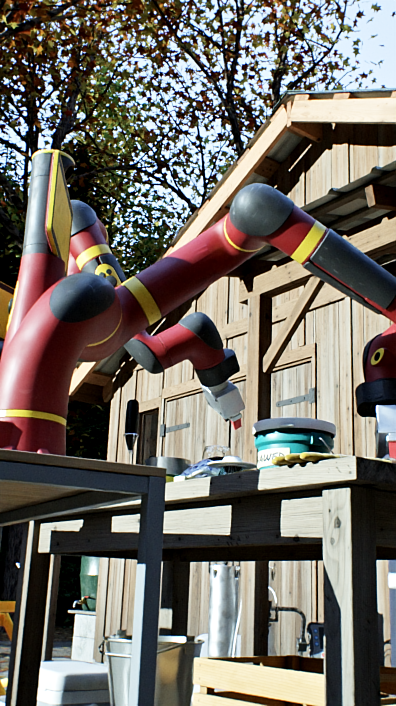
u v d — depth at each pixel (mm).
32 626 2137
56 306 1395
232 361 1939
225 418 1953
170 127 14370
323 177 5403
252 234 1583
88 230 1930
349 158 5234
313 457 1341
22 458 1187
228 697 1743
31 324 1392
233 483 1509
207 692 1681
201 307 6251
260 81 13219
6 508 1906
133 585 6216
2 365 1396
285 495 1457
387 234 3327
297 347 5262
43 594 2174
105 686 2463
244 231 1590
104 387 7341
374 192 3192
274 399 5341
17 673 2092
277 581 4972
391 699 1499
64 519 2103
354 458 1281
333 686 1256
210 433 5827
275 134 5430
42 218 1482
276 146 5714
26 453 1192
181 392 6202
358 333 4849
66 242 1594
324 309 5131
